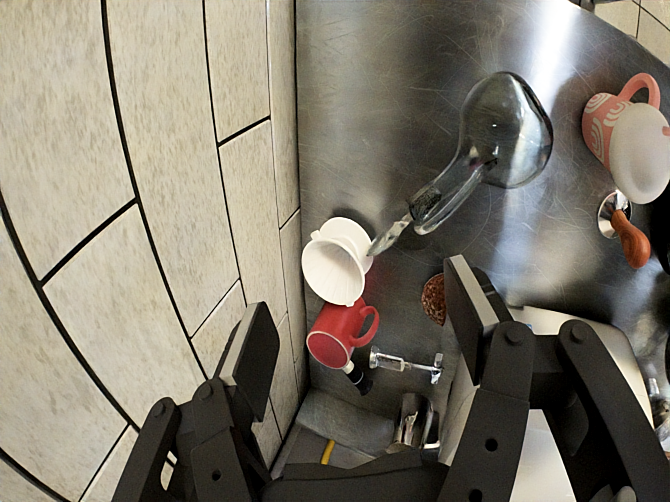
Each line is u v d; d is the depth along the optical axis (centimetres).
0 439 7.6
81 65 11.1
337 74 32.9
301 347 64.7
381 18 27.3
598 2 50.3
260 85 30.3
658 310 25.8
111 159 15.8
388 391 62.3
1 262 8.6
